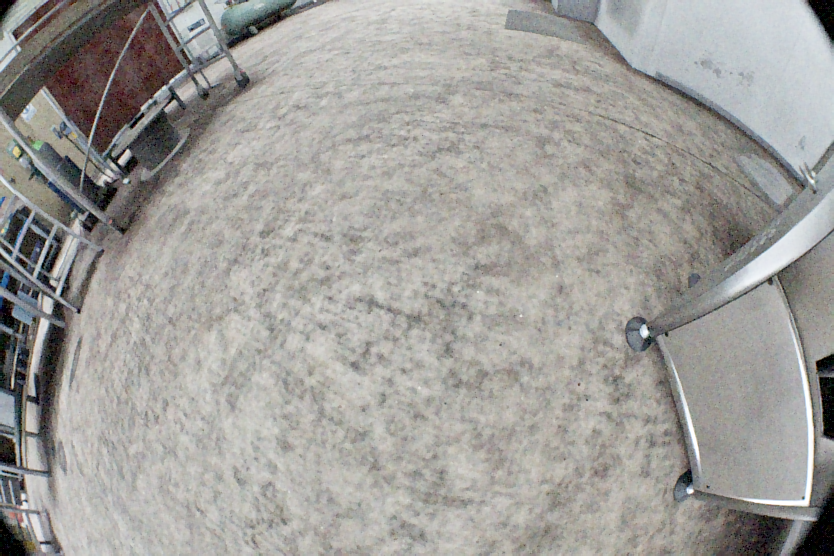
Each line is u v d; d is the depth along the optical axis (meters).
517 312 0.500
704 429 0.219
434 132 0.777
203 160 0.993
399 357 0.495
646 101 0.810
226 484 0.391
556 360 0.446
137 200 1.034
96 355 0.595
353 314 0.546
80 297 0.801
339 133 0.849
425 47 1.184
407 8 1.924
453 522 0.336
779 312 0.101
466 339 0.493
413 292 0.550
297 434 0.444
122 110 1.010
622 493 0.291
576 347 0.449
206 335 0.569
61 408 0.475
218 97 1.474
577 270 0.518
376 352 0.504
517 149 0.702
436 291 0.544
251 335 0.554
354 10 2.304
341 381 0.486
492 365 0.463
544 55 1.044
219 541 0.310
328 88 1.064
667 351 0.331
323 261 0.615
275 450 0.430
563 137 0.711
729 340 0.189
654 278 0.474
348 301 0.561
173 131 1.135
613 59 1.051
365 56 1.222
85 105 0.671
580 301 0.487
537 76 0.918
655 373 0.385
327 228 0.658
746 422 0.130
